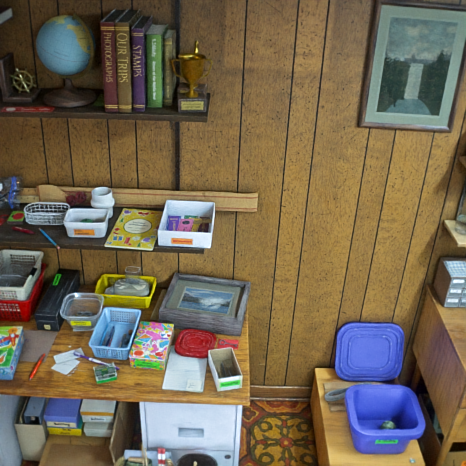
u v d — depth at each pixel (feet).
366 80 6.663
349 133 7.058
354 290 8.270
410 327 8.638
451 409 7.104
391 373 8.630
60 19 5.778
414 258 8.002
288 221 7.682
